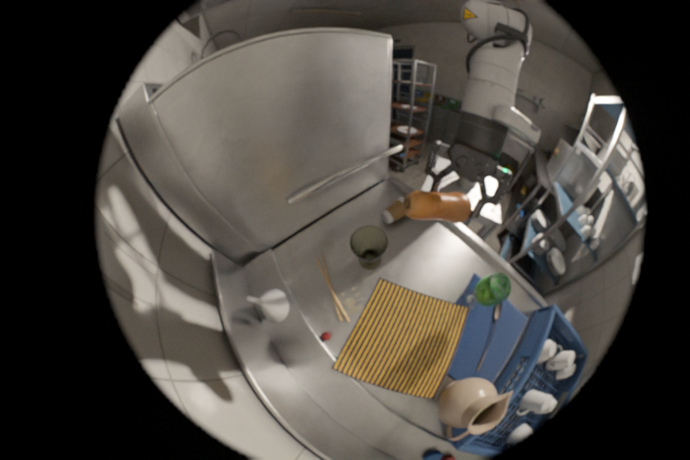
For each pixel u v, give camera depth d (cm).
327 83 26.9
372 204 58.1
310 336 28.5
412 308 34.5
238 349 14.4
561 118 75.8
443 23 110.1
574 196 49.3
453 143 19.5
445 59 171.7
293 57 17.9
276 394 11.3
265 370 15.5
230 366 10.3
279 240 46.9
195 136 14.2
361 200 59.6
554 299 43.4
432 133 267.0
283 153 31.7
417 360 25.1
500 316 28.5
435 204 21.3
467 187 58.3
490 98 11.1
